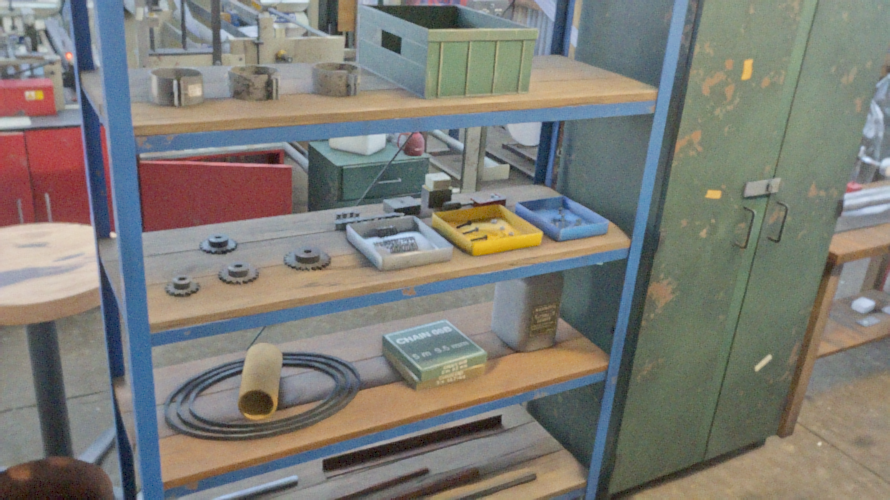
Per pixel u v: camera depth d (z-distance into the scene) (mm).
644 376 2296
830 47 2136
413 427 1937
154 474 1628
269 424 1841
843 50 2167
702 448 2596
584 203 2337
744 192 2187
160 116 1408
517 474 2365
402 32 1701
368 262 1815
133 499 2140
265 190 3328
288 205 3367
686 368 2380
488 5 3944
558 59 2186
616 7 2110
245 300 1611
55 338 2146
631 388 2288
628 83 1962
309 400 1947
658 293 2183
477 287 3802
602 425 2289
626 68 2109
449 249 1838
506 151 5852
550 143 2350
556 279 2168
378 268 1785
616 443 2364
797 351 2646
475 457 2422
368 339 2227
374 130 1575
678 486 2598
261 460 1753
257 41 3461
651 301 2182
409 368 2039
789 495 2597
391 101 1626
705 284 2269
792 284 2481
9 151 2949
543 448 2485
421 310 3554
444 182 2137
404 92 1705
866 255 2625
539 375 2123
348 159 3436
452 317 2377
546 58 2187
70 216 3169
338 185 3392
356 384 2023
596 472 2362
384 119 1578
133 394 1550
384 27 1772
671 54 1871
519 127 4748
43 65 3043
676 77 1961
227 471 1720
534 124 4796
